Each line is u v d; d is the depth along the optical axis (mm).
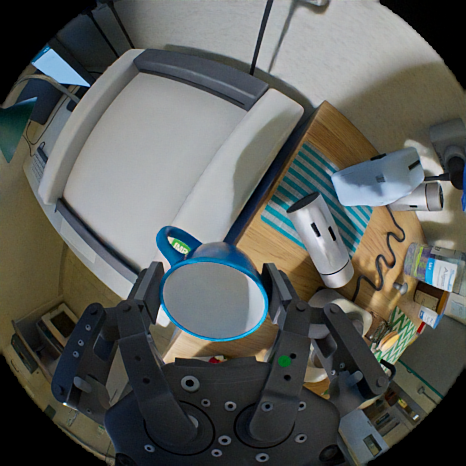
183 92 192
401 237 247
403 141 158
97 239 195
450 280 104
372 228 236
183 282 120
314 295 220
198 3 74
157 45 203
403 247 251
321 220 171
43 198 144
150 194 203
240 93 167
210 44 189
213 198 171
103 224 199
